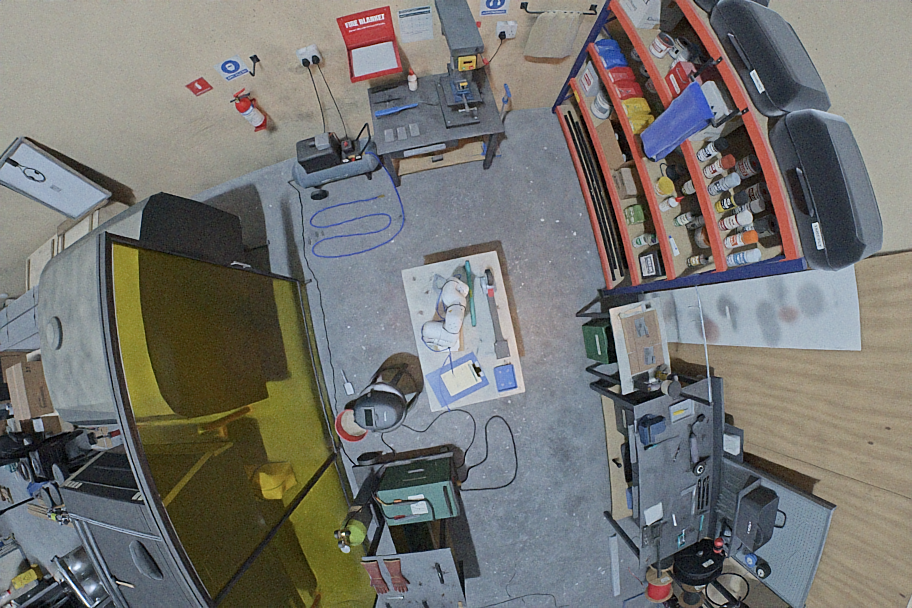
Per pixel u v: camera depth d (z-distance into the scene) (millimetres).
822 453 1045
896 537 467
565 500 2731
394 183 2736
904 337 593
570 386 2770
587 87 2192
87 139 1358
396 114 2117
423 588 1921
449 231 2814
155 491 801
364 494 2227
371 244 2809
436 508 2123
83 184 1588
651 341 2040
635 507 1984
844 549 729
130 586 1263
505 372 1995
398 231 2800
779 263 972
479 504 2731
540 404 2764
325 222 2815
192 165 2340
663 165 1805
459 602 1902
